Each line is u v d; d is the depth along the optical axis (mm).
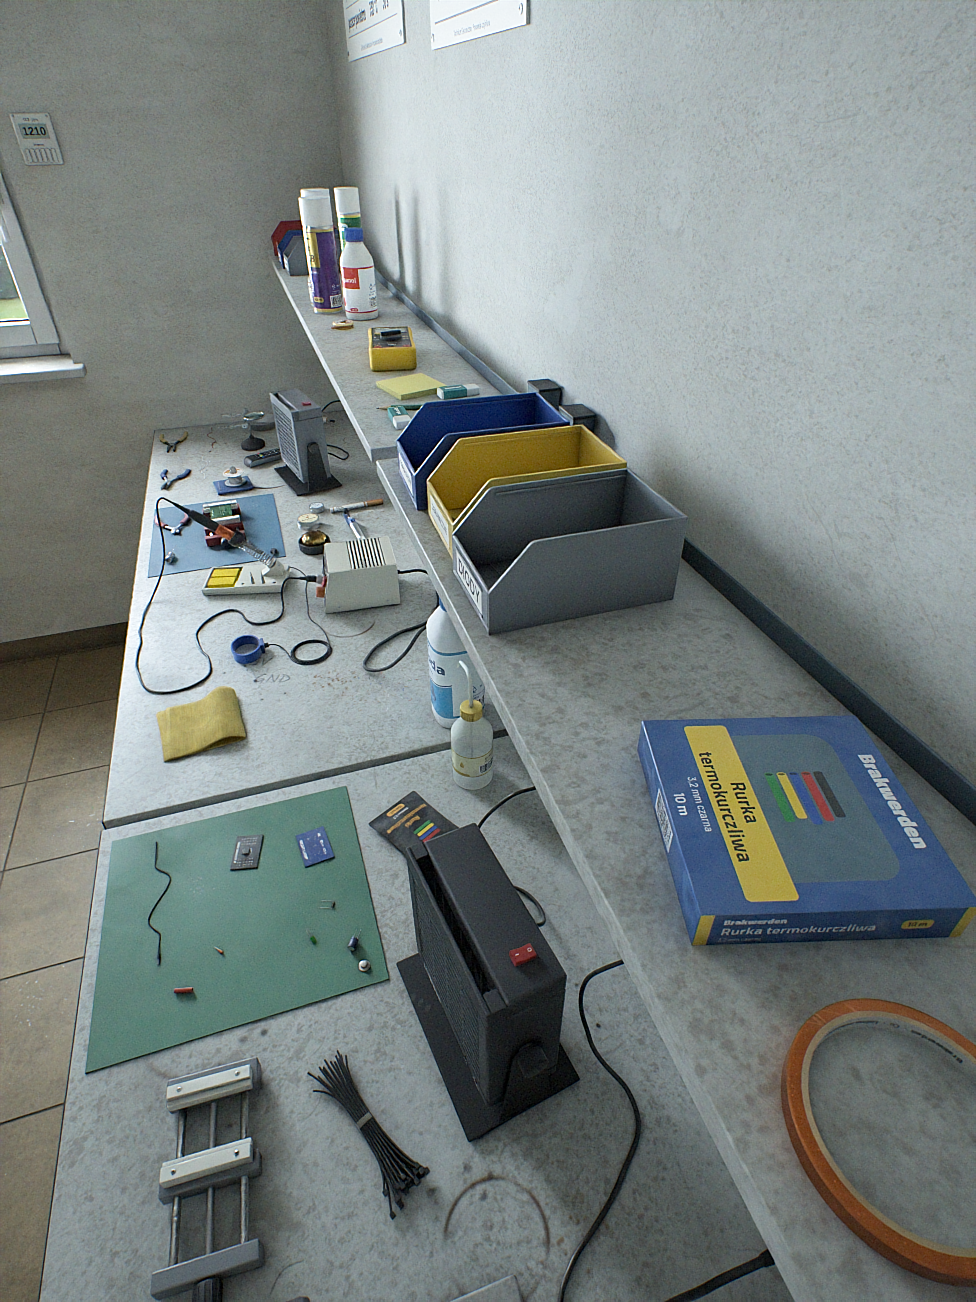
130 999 821
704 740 416
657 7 581
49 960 1682
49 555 2440
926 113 384
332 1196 673
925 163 390
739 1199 671
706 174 563
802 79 457
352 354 1183
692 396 638
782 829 364
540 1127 719
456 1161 695
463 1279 625
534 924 655
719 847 355
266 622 1428
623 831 395
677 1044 307
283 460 2012
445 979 724
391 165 1518
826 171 453
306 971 848
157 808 1050
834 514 503
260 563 1623
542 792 430
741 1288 620
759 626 549
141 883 945
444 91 1110
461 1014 693
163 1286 603
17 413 2170
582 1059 770
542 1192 675
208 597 1509
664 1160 696
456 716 1167
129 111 1859
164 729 1177
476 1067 700
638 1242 645
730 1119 282
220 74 1874
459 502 706
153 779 1096
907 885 338
